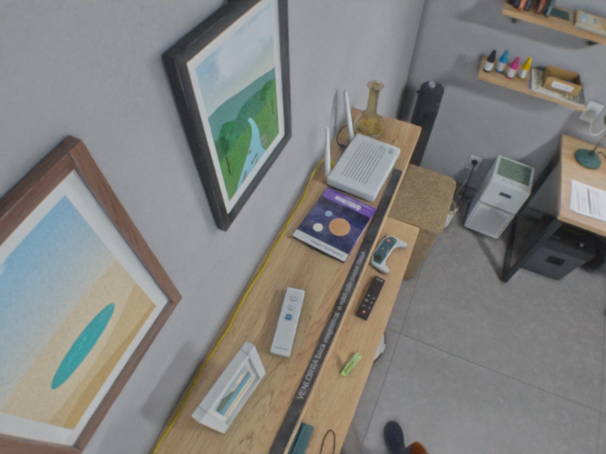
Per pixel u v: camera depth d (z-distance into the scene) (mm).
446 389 1948
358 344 1200
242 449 627
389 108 1919
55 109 261
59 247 300
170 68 350
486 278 2321
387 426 1820
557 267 2204
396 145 1047
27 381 308
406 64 1956
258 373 651
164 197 430
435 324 2156
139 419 551
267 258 838
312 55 696
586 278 2310
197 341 664
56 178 265
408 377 1988
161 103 369
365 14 922
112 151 331
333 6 702
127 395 496
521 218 2585
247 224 695
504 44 1797
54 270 302
